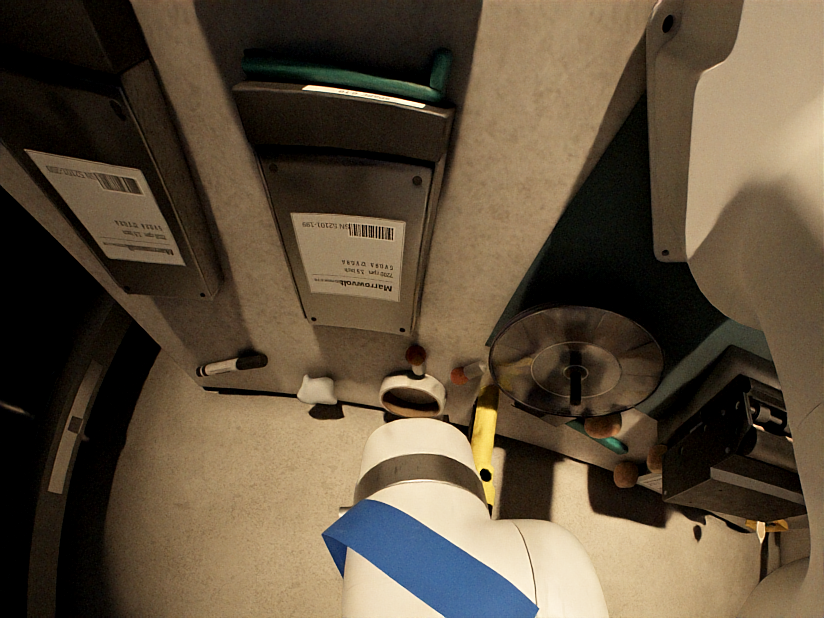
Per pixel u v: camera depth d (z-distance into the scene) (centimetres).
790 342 5.0
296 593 39.8
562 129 6.3
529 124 6.3
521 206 11.4
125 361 27.8
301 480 40.4
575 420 37.4
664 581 62.9
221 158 6.0
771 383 16.8
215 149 5.4
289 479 39.8
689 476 26.9
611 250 13.3
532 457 52.5
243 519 37.4
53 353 13.8
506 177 9.5
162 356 30.8
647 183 7.9
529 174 9.2
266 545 38.6
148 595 31.2
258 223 11.0
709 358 20.3
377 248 13.4
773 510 26.1
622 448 42.9
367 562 10.9
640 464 49.2
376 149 6.7
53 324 13.2
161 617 31.9
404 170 8.1
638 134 5.6
